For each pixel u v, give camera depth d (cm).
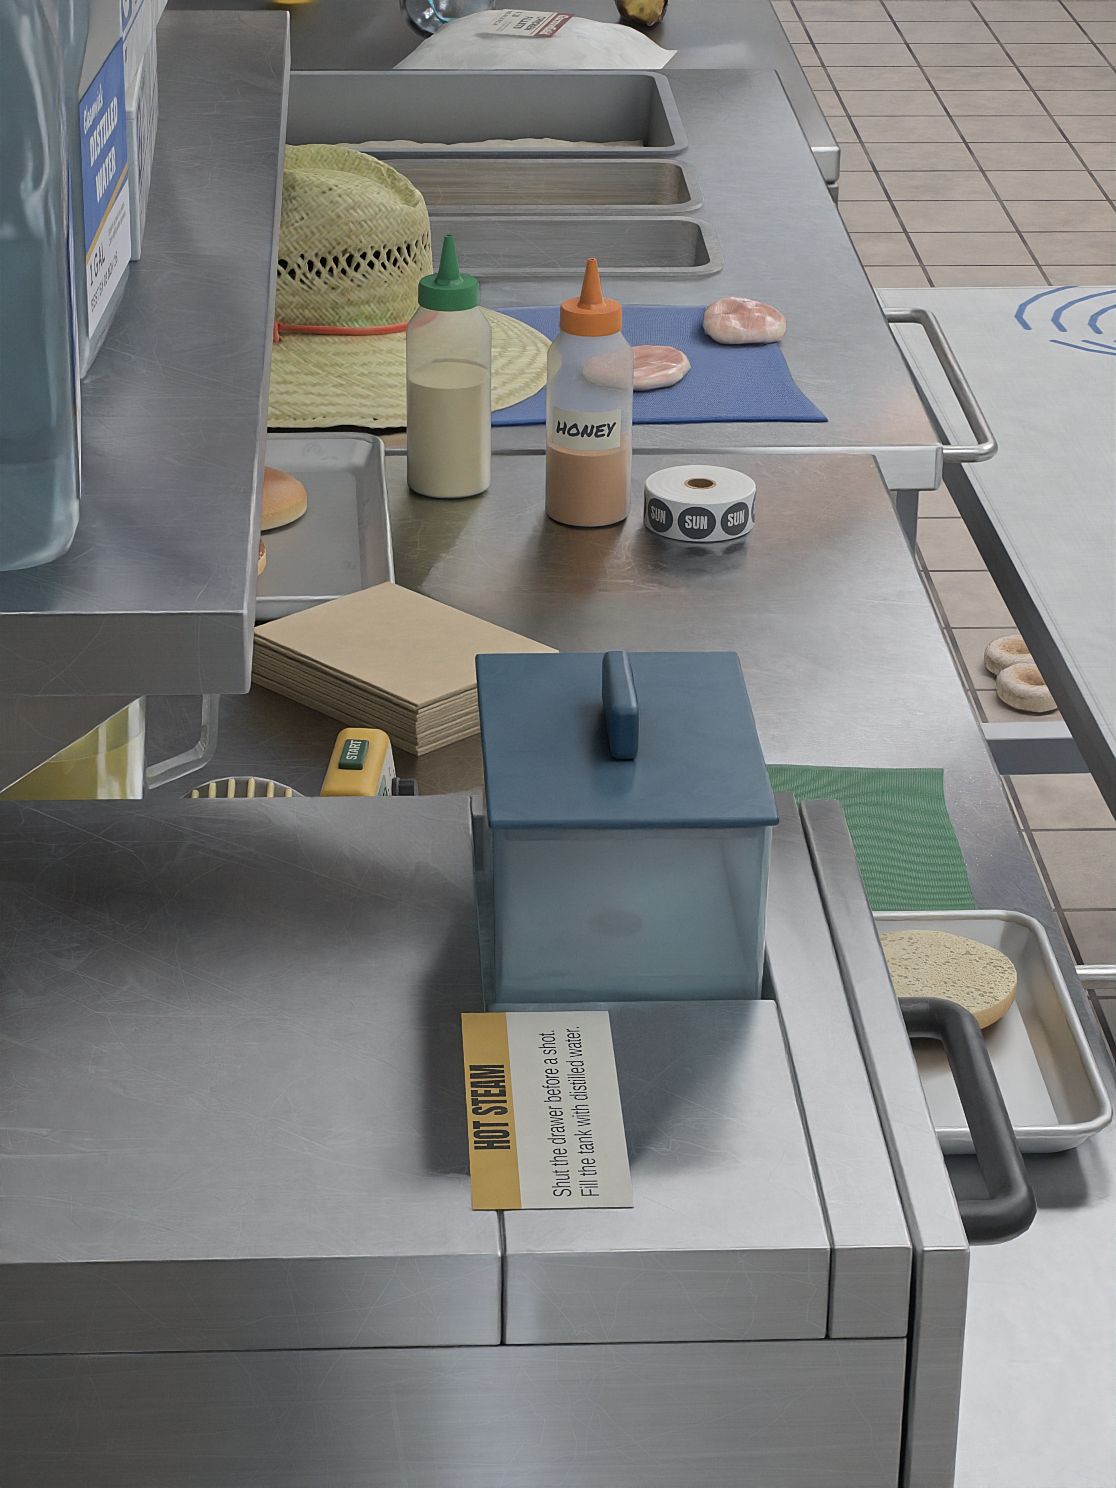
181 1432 131.9
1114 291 375.5
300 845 159.7
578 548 254.8
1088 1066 182.8
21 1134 136.6
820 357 297.9
